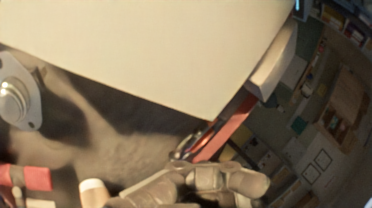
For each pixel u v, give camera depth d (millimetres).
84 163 127
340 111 965
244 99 330
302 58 1253
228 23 69
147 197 64
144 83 63
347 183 659
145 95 68
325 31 1085
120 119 129
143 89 65
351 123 796
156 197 68
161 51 58
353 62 837
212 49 76
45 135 75
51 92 66
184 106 95
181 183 88
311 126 1427
